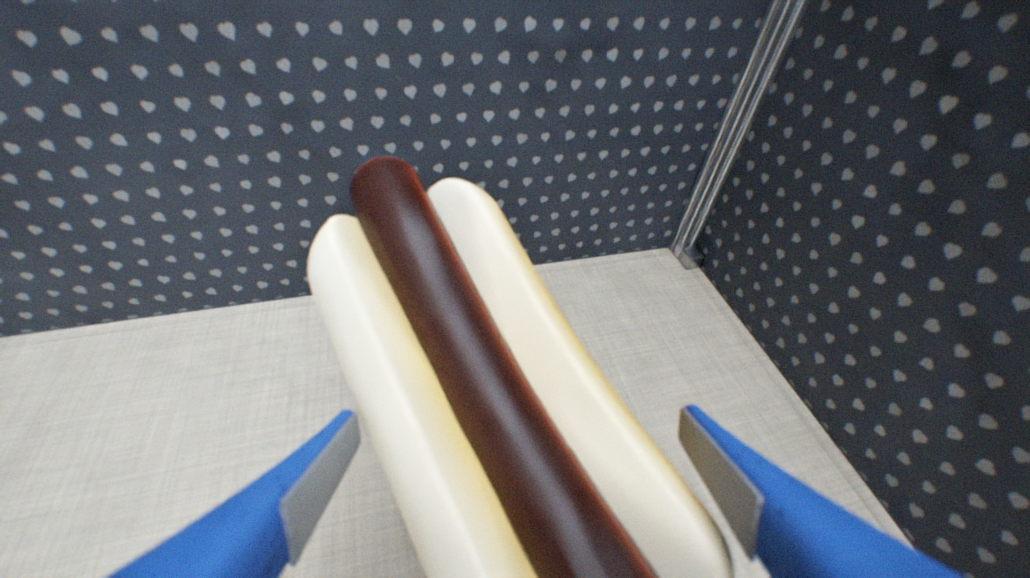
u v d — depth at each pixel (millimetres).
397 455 99
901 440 293
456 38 291
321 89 293
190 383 350
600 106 353
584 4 295
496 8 284
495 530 91
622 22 310
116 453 308
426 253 119
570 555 87
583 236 456
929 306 266
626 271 472
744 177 399
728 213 426
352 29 272
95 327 382
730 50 345
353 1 262
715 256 453
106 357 362
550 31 302
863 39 280
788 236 361
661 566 91
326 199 353
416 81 304
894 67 265
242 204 338
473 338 113
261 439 322
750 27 335
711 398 368
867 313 305
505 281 121
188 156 302
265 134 305
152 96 271
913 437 285
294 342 384
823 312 339
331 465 95
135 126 280
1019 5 206
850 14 286
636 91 351
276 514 75
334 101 300
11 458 300
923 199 261
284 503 76
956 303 251
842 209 312
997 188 226
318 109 302
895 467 299
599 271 469
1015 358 228
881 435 306
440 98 317
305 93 292
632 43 322
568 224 439
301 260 390
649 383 375
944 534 273
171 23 247
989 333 238
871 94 281
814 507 70
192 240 349
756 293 405
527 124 349
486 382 108
